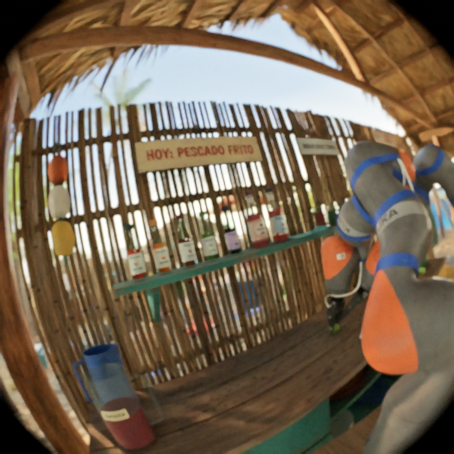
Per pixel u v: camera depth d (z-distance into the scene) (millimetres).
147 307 840
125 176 869
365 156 521
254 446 424
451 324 248
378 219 473
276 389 626
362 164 518
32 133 765
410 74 2770
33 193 762
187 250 768
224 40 1197
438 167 590
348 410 822
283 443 466
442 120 3224
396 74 2916
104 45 931
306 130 1358
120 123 882
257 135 1173
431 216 2067
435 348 255
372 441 345
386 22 2090
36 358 624
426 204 667
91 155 811
